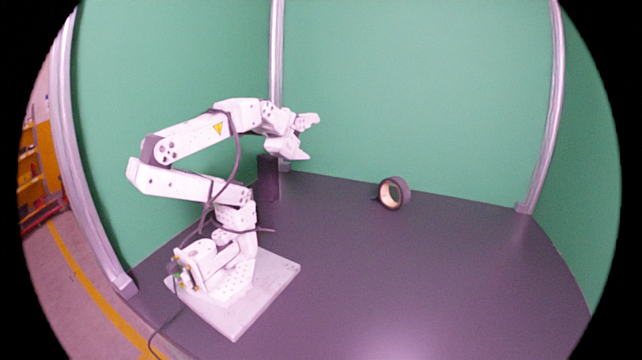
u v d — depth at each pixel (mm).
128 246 300
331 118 648
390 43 512
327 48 570
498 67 434
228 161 538
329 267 361
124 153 277
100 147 234
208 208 220
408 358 213
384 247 409
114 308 951
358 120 625
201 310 250
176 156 185
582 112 282
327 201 567
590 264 222
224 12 392
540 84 397
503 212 527
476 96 487
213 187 226
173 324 233
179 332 225
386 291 313
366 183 677
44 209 1529
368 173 677
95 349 651
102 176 245
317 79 615
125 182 286
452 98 514
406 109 569
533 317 223
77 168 186
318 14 535
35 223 1262
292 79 638
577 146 314
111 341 748
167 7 264
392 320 266
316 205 547
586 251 246
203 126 201
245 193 274
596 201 238
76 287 962
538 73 388
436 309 275
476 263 355
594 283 190
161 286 287
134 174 165
